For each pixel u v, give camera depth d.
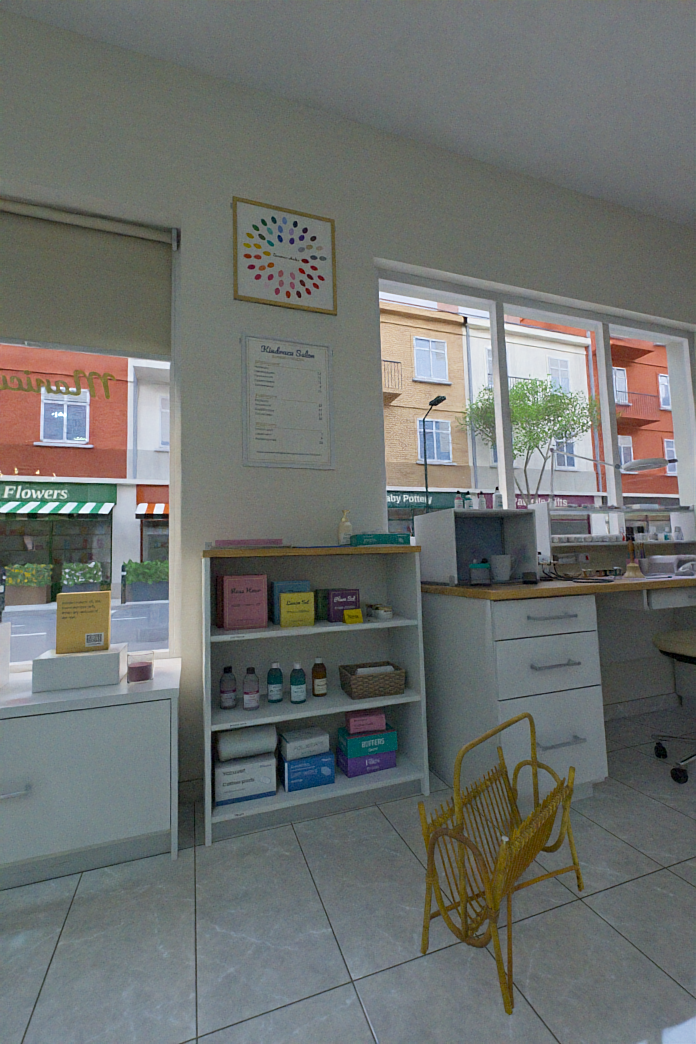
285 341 1.924
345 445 1.988
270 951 1.010
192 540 1.741
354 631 1.904
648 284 2.742
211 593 1.727
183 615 1.707
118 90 1.796
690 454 2.913
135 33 1.769
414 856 1.317
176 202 1.834
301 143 2.045
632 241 2.728
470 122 2.174
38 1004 0.903
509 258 2.394
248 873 1.266
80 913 1.138
